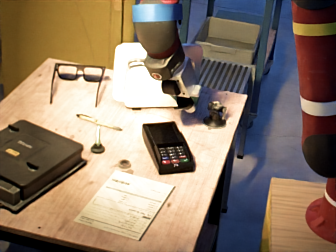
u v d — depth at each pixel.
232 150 2.607
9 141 1.443
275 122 3.503
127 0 2.813
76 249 1.277
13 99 1.745
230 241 2.559
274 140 3.329
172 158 1.550
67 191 1.415
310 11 1.301
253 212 2.754
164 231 1.343
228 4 5.129
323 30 1.304
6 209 1.323
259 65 3.241
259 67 3.245
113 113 1.758
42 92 1.805
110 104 1.801
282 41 4.577
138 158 1.578
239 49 3.269
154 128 1.642
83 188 1.435
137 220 1.361
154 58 1.537
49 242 1.280
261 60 3.231
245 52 3.279
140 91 1.768
